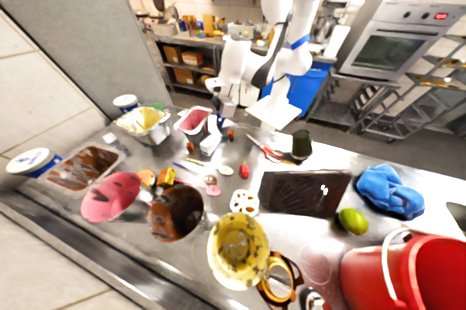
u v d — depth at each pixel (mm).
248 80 496
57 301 159
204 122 502
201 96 2519
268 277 265
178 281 295
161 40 1866
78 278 208
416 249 197
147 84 776
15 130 404
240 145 564
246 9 1759
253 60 451
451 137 1960
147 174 428
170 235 254
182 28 2155
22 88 394
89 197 248
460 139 1937
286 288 256
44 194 412
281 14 405
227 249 334
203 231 332
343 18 1522
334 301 284
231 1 1751
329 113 1997
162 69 2235
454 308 243
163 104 742
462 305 236
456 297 242
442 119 2010
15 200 340
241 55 397
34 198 400
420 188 459
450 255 230
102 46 544
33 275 178
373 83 1399
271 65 446
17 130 407
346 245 349
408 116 2133
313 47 1368
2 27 342
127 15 591
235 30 1730
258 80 463
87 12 480
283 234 361
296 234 362
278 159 515
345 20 1528
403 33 1112
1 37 344
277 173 335
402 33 1113
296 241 351
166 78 2353
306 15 549
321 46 1464
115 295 209
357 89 1993
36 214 317
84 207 235
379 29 1105
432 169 1584
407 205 380
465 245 212
